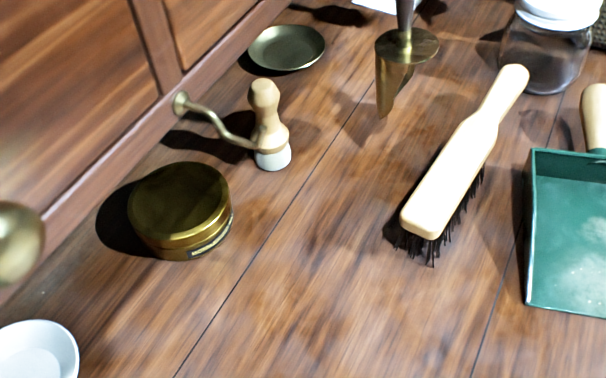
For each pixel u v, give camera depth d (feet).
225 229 1.446
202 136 1.740
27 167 0.580
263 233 1.473
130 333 1.302
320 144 1.683
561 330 1.241
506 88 1.557
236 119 1.784
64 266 1.442
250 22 0.886
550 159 1.483
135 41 0.665
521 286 1.320
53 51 0.564
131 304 1.354
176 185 1.462
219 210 1.396
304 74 1.918
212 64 0.827
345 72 1.911
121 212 1.553
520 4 1.625
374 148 1.657
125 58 0.659
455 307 1.295
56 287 1.401
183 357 1.254
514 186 1.526
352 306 1.313
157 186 1.464
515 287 1.320
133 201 1.431
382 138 1.684
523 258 1.367
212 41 0.809
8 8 0.505
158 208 1.413
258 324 1.297
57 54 0.569
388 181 1.567
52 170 0.612
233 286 1.370
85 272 1.425
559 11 1.542
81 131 0.633
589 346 1.213
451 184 1.335
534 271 1.337
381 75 1.346
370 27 2.084
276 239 1.457
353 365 1.217
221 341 1.274
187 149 1.705
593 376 1.169
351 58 1.962
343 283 1.356
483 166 1.508
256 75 1.931
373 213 1.494
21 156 0.569
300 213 1.510
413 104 1.778
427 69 1.894
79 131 0.630
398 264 1.382
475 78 1.846
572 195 1.484
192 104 0.772
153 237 1.354
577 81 1.803
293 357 1.238
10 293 0.613
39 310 1.359
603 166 1.457
